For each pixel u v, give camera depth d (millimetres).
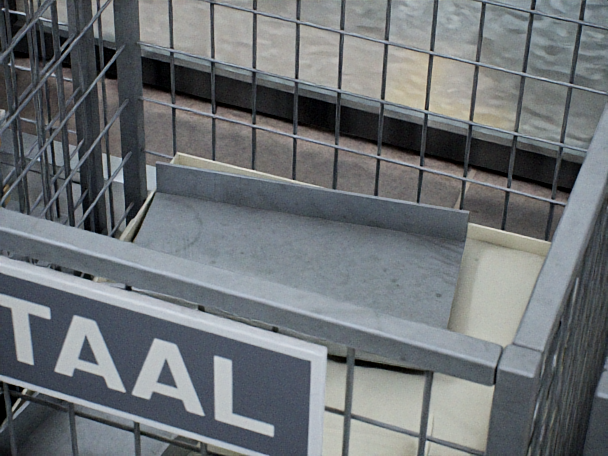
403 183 1682
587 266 859
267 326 1190
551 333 722
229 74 1732
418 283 1249
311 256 1268
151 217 1297
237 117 1755
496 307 1255
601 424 702
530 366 703
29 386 820
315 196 1287
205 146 1718
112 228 1436
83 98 1297
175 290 743
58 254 756
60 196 1655
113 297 758
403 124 1686
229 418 781
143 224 1290
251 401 768
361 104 1700
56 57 1240
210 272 741
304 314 724
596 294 962
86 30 1270
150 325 760
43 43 1395
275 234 1286
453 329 1237
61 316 778
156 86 1791
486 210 1655
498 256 1297
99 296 761
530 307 729
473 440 1157
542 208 1659
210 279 737
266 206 1304
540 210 1657
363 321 720
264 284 736
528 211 1655
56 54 1238
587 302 921
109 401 804
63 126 1282
